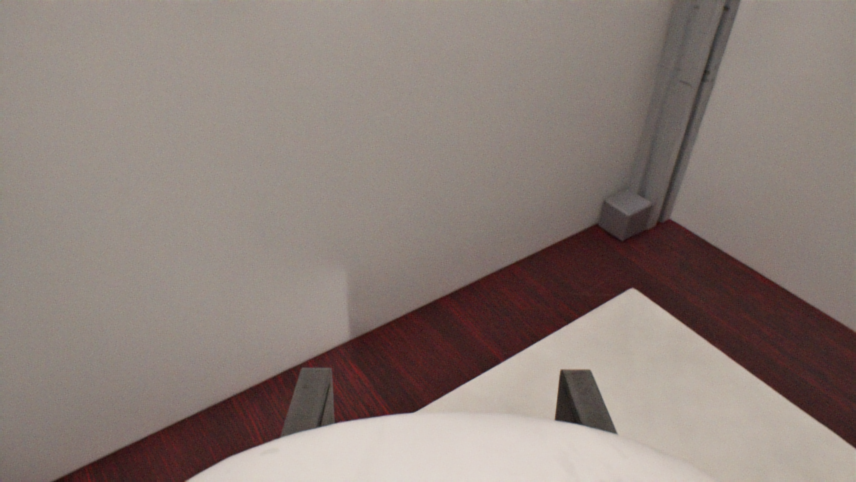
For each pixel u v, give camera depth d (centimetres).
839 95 52.4
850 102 51.8
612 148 63.9
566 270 63.2
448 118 48.0
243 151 39.0
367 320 54.7
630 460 5.4
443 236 55.0
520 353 54.0
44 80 30.5
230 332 46.0
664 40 59.6
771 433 48.4
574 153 60.4
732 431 48.4
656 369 53.2
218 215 40.3
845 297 57.4
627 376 52.4
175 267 40.4
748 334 57.0
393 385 50.9
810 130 55.2
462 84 47.1
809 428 48.9
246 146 38.9
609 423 7.8
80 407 41.5
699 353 54.8
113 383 42.1
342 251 48.5
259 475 5.3
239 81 36.5
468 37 45.1
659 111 62.9
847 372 53.8
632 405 50.0
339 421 48.0
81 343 39.1
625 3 53.5
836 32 51.0
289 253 45.5
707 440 47.7
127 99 33.3
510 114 52.0
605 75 57.0
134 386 43.3
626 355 54.3
